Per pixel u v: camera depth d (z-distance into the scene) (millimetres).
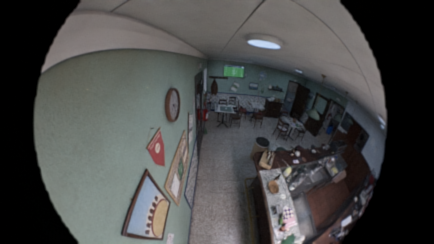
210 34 509
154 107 545
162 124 662
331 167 1352
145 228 307
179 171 1016
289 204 914
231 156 3068
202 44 880
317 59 387
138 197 341
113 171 240
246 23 284
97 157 182
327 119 3971
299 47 356
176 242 649
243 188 2189
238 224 1463
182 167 1138
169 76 701
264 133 4050
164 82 636
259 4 137
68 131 87
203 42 776
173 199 775
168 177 711
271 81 4592
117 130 280
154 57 459
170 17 236
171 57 677
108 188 196
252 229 1208
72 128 101
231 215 1648
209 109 5302
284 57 862
